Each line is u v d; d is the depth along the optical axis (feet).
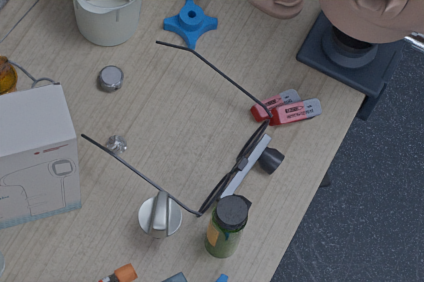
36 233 3.334
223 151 3.504
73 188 3.193
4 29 3.604
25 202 3.172
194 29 3.609
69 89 3.539
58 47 3.596
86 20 3.462
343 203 6.157
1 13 3.627
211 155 3.494
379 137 6.345
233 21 3.700
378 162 6.280
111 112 3.521
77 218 3.366
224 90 3.592
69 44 3.605
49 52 3.586
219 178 3.465
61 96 2.880
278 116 3.503
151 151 3.480
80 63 3.581
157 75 3.590
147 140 3.494
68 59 3.582
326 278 5.970
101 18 3.403
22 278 3.274
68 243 3.331
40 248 3.317
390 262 6.043
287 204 3.452
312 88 3.627
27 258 3.300
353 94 3.633
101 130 3.492
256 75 3.626
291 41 3.691
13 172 2.925
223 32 3.679
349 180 6.217
